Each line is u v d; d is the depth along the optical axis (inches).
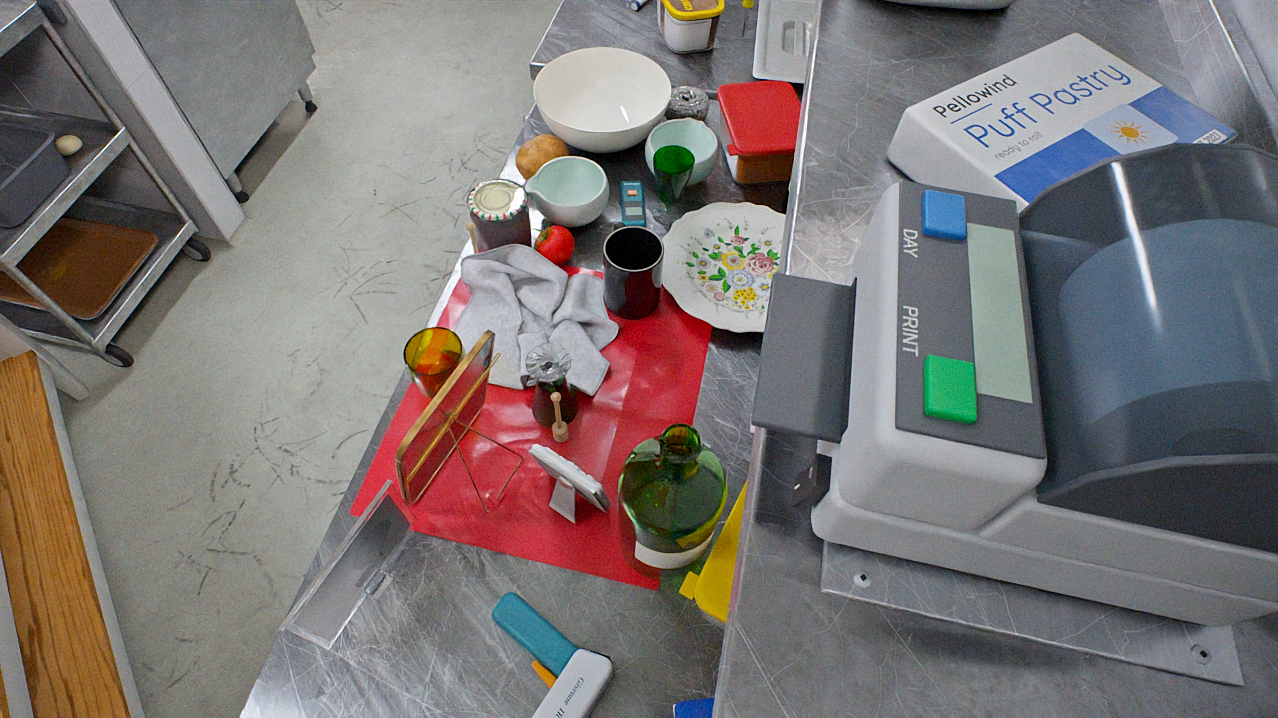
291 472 70.89
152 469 70.89
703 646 30.16
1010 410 7.62
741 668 9.50
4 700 38.93
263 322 81.43
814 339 10.20
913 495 8.24
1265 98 14.59
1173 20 18.32
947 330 8.22
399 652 29.88
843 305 10.56
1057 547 8.51
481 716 28.54
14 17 58.58
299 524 67.87
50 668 50.99
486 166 96.63
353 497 33.80
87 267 77.77
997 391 7.73
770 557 10.37
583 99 49.97
